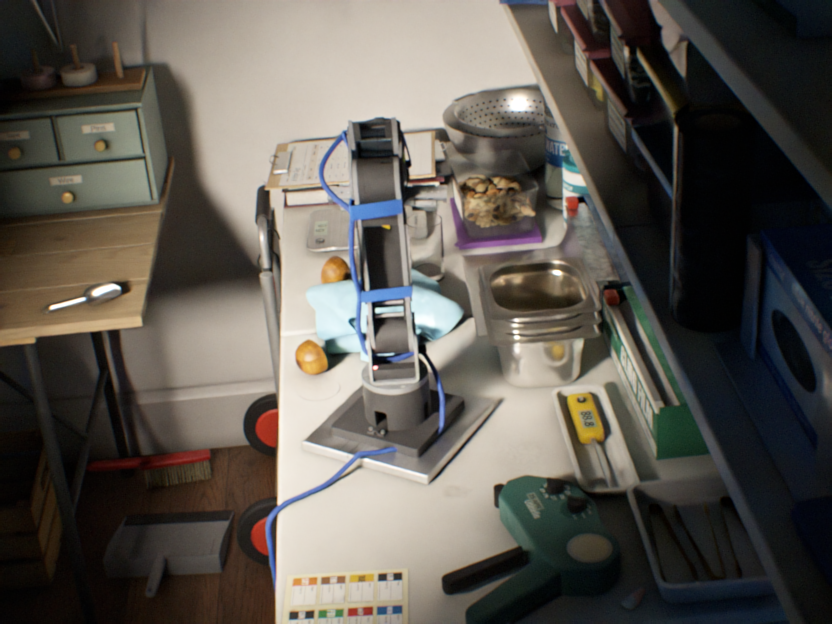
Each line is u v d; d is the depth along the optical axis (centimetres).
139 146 256.6
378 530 174.2
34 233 255.6
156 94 281.3
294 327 221.8
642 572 163.8
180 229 296.8
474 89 286.6
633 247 144.9
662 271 139.7
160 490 310.1
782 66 95.5
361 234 175.1
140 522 298.9
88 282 236.3
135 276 237.2
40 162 256.5
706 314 127.5
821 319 105.6
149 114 262.7
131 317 224.3
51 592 281.3
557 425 192.3
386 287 185.3
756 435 113.4
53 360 310.2
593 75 182.2
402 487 181.9
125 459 309.4
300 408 200.5
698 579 159.5
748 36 101.6
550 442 188.8
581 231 227.6
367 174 168.1
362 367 209.5
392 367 186.1
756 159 140.3
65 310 227.8
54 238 253.0
